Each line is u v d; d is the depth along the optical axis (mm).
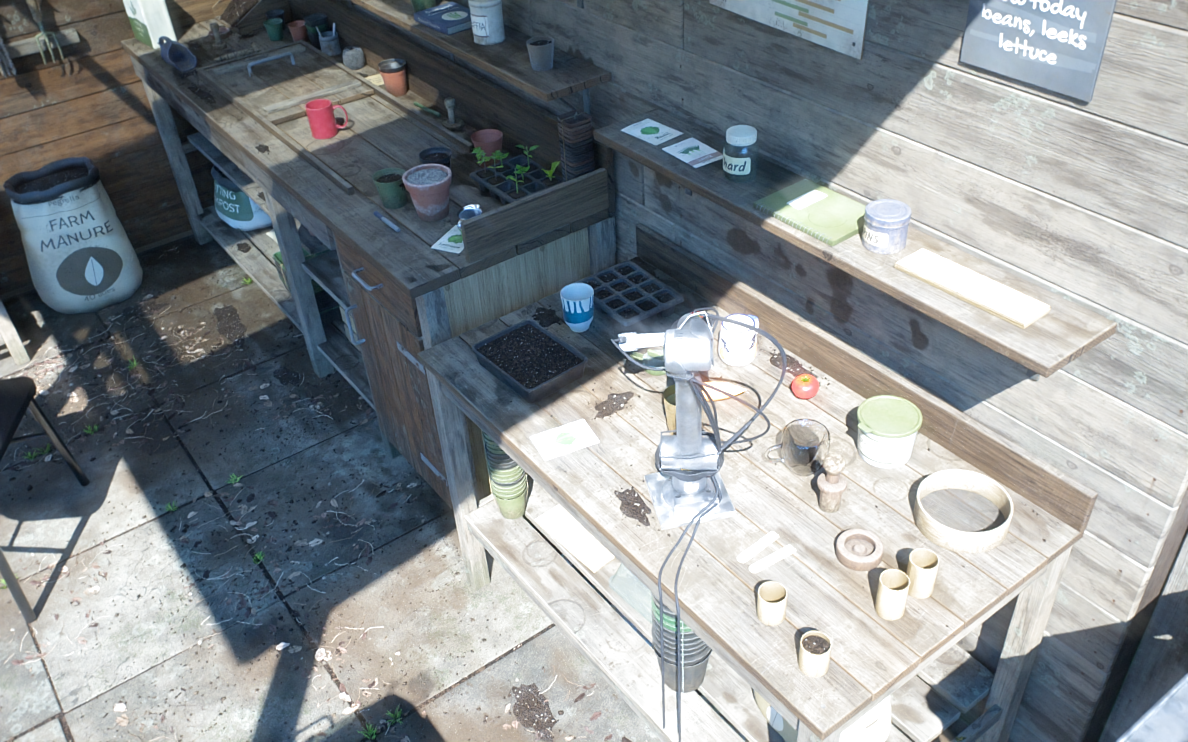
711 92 2276
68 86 4061
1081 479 1877
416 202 2710
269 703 2658
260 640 2821
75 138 4169
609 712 2581
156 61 3839
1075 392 1809
